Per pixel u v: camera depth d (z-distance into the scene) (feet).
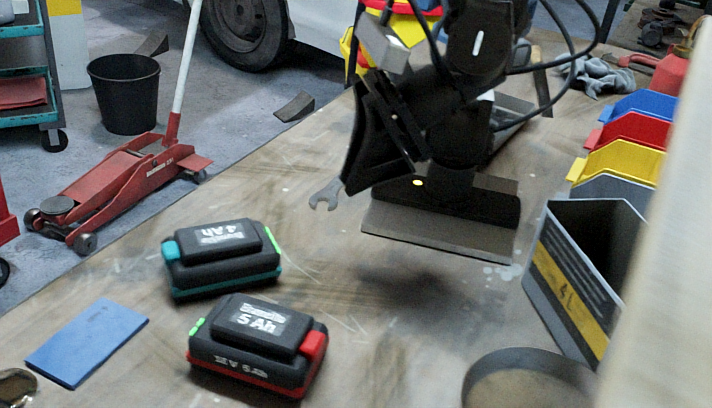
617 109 3.796
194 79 10.745
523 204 2.987
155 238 2.512
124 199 7.324
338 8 9.465
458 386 2.047
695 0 18.833
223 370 1.929
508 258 2.571
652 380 0.316
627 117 3.406
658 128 3.356
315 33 9.994
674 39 13.020
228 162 8.665
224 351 1.905
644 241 0.440
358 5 6.247
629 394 0.307
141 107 8.786
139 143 7.945
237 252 2.241
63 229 6.918
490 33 1.877
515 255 2.653
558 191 3.117
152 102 8.916
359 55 7.344
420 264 2.539
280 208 2.763
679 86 3.993
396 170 2.253
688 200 0.465
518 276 2.540
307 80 11.201
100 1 13.467
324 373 2.035
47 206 6.706
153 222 2.595
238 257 2.250
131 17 12.856
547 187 3.138
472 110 2.569
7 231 5.972
